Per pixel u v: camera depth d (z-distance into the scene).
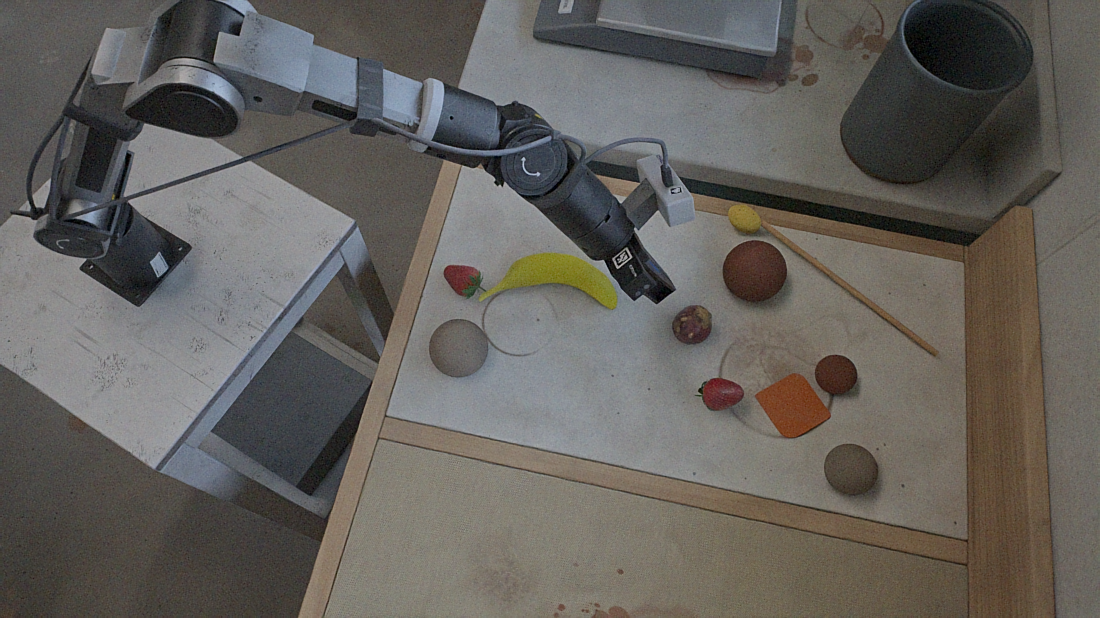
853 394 0.790
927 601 0.709
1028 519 0.655
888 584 0.714
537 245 0.853
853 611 0.704
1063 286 0.708
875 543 0.732
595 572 0.713
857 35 0.936
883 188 0.846
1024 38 0.725
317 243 0.843
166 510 1.503
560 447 0.761
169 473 0.770
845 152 0.865
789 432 0.767
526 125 0.593
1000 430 0.726
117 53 0.527
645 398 0.783
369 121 0.547
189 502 1.510
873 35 0.937
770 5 0.871
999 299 0.776
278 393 1.345
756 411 0.780
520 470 0.752
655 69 0.908
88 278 0.820
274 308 0.811
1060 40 0.797
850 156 0.852
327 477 1.387
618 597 0.705
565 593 0.705
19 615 1.419
